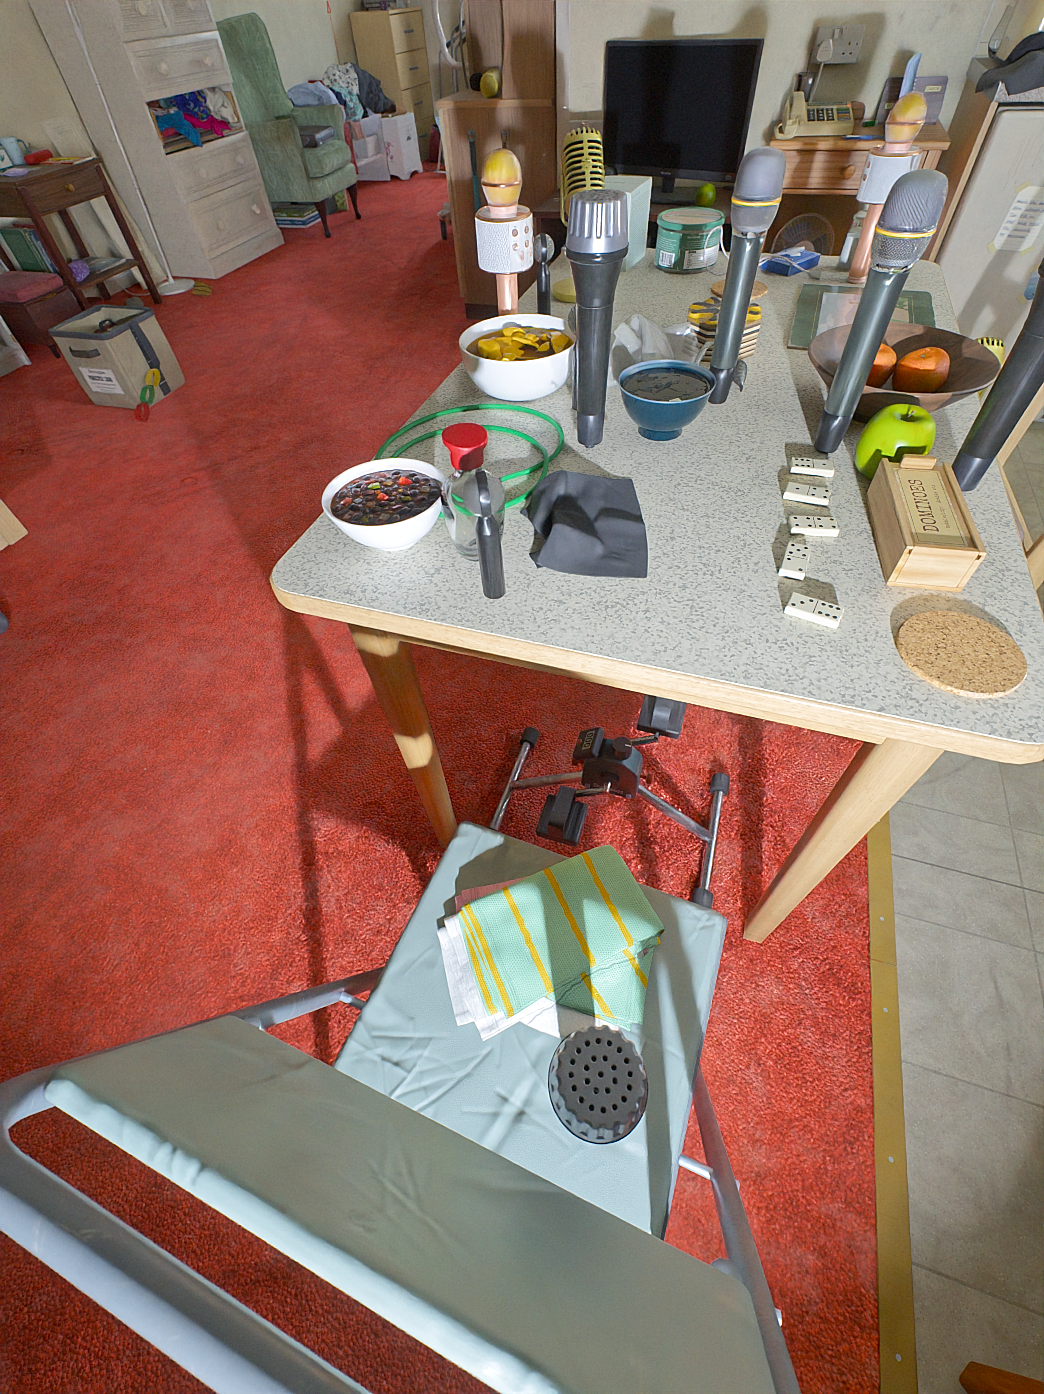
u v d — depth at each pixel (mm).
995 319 1916
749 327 866
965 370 748
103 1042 1020
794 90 2021
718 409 805
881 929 1074
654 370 763
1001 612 540
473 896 662
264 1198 279
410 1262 270
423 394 2536
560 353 778
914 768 591
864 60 1995
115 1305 232
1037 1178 851
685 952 626
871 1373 744
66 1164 915
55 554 1926
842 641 527
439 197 4754
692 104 2026
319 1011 1035
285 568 629
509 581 599
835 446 712
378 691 809
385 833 1244
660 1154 521
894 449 636
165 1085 334
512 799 1281
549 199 2335
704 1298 319
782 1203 848
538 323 872
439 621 567
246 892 1177
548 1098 551
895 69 1989
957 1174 858
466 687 1487
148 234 3600
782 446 738
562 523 607
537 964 592
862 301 604
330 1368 224
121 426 2478
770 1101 924
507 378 786
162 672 1569
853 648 521
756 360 896
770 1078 943
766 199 631
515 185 781
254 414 2491
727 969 1047
